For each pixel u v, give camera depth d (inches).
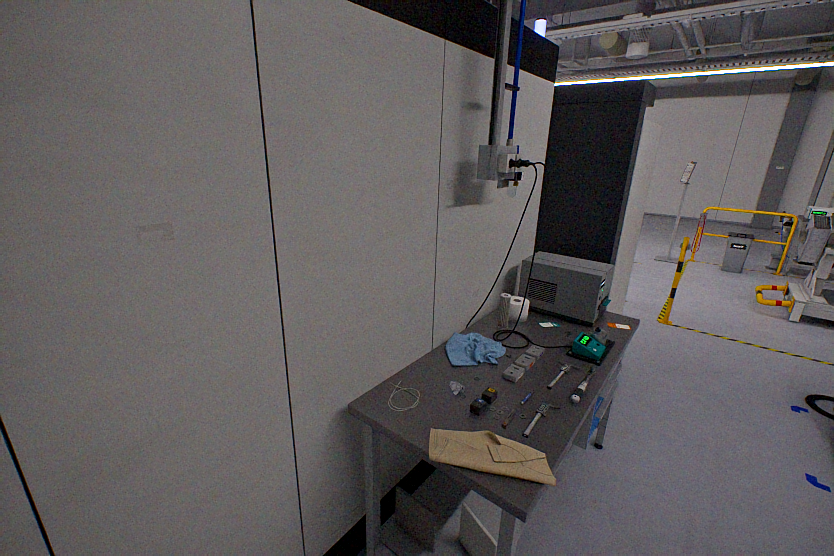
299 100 41.63
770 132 385.63
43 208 27.76
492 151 62.11
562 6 230.86
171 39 31.52
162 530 40.11
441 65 58.84
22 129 26.10
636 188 101.30
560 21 245.93
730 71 264.01
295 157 42.75
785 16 305.73
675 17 163.58
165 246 34.51
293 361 48.84
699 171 427.84
